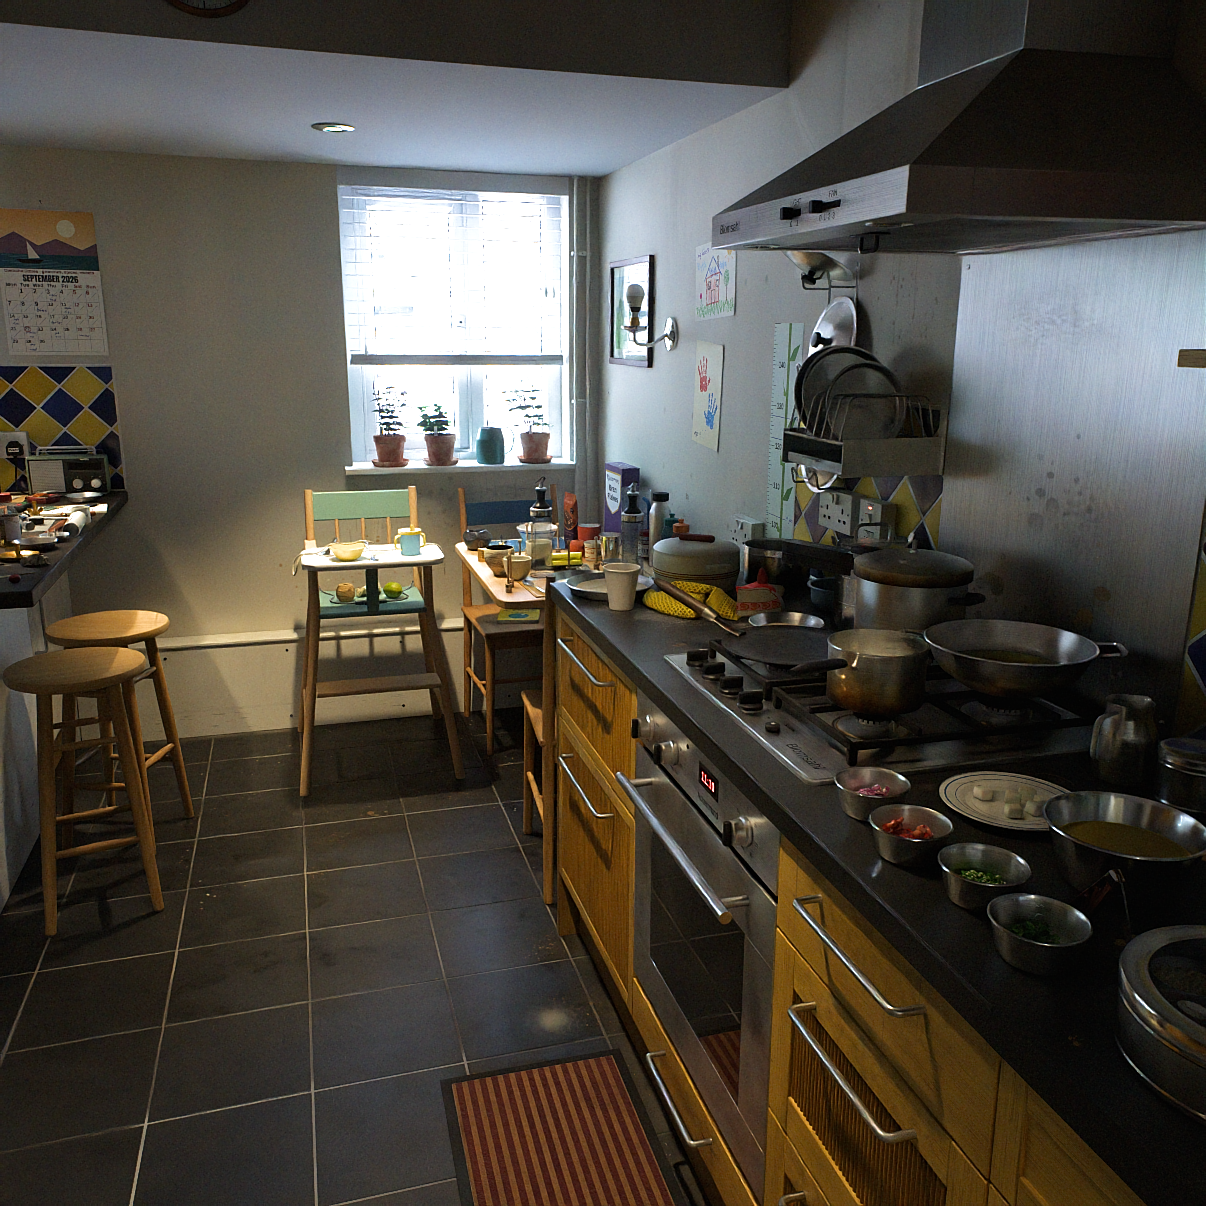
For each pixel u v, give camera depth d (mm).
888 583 1774
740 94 2605
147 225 3662
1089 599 1662
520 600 2994
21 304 3607
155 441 3827
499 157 3578
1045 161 1275
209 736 4010
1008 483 1830
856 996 1208
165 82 2556
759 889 1453
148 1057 2260
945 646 1693
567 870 2577
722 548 2389
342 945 2662
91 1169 1967
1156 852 1141
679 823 1754
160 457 3844
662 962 1894
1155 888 1083
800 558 2006
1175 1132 800
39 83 2600
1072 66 1404
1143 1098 834
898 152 1312
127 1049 2285
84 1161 1985
